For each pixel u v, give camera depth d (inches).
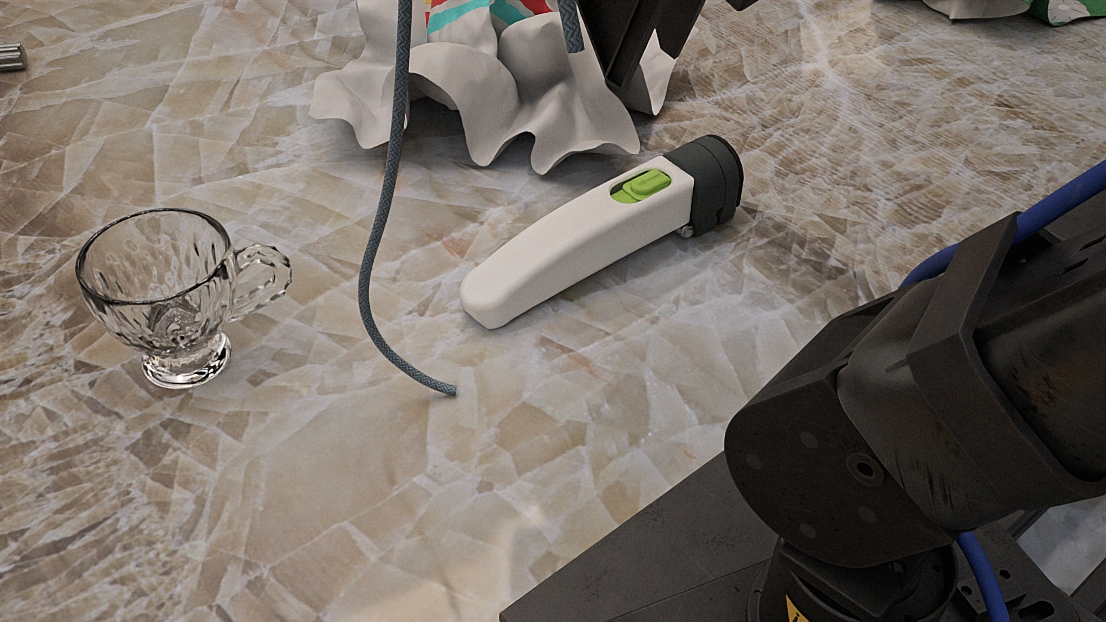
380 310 23.23
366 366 21.98
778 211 26.12
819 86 30.49
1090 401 9.37
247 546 18.71
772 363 22.27
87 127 28.24
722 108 29.53
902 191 26.83
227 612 17.75
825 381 11.48
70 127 28.22
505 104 27.72
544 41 27.34
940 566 14.33
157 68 30.52
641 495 19.69
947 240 25.41
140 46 31.42
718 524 17.53
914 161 27.82
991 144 28.47
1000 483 10.36
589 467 20.15
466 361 22.14
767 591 15.07
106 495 19.46
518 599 16.46
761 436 12.75
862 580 13.38
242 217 25.54
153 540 18.76
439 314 23.18
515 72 28.41
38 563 18.37
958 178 27.29
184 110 28.93
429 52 25.78
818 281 24.23
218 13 33.00
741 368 22.15
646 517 17.61
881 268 24.61
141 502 19.36
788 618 14.36
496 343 22.55
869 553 12.50
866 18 33.58
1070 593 18.33
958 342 9.98
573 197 26.38
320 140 28.00
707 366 22.17
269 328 22.75
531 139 28.23
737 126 28.88
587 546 18.84
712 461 18.51
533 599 16.43
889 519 11.94
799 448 12.38
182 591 18.02
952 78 30.96
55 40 31.58
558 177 26.99
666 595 16.53
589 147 25.47
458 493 19.64
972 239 11.31
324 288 23.73
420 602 17.95
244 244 24.80
